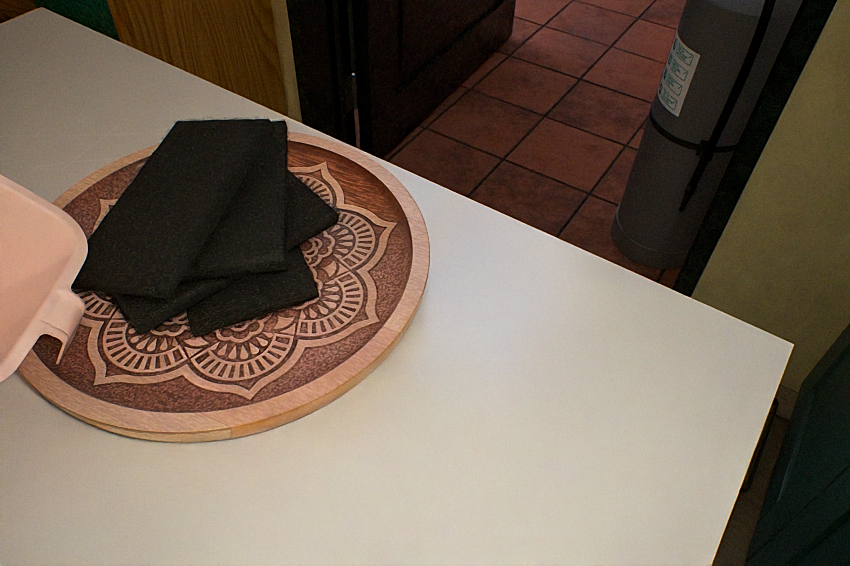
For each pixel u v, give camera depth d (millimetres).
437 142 1808
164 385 413
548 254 528
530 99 1965
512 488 394
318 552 366
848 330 1019
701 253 1115
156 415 385
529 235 543
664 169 1328
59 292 403
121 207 459
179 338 439
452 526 378
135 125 635
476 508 385
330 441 412
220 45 1253
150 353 430
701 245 1105
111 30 1174
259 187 480
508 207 1633
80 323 445
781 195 977
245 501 385
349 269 485
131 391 407
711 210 1160
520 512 384
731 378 451
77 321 406
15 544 365
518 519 381
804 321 1088
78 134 623
